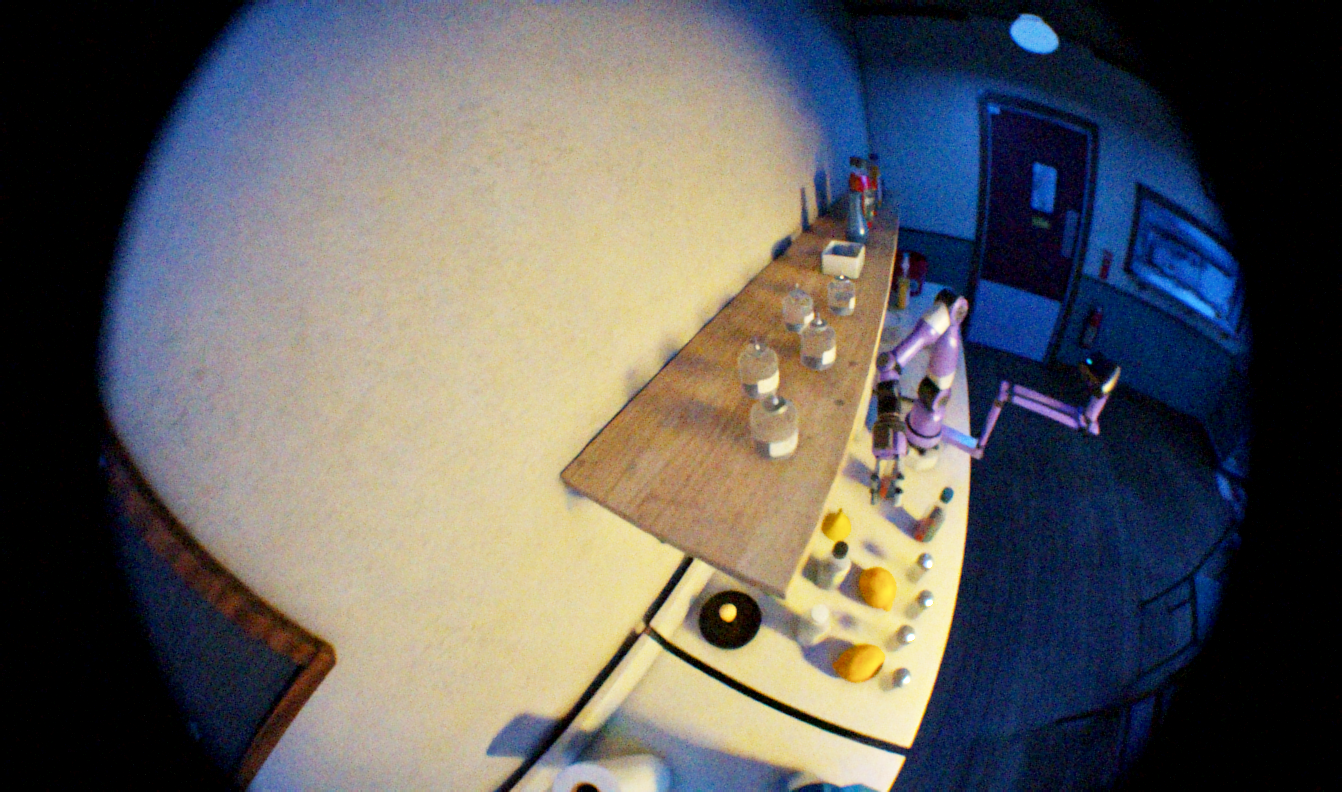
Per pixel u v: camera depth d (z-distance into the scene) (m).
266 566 0.117
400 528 0.227
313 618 0.148
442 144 0.183
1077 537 0.968
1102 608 0.617
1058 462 1.338
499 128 0.215
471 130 0.196
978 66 1.007
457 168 0.201
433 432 0.245
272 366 0.123
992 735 0.577
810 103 0.777
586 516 0.425
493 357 0.280
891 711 0.404
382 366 0.198
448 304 0.233
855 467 0.858
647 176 0.371
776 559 0.251
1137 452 0.978
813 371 0.411
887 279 0.565
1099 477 1.094
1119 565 0.677
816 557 0.706
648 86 0.322
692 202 0.453
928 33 1.067
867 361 0.403
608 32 0.248
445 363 0.243
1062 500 1.166
